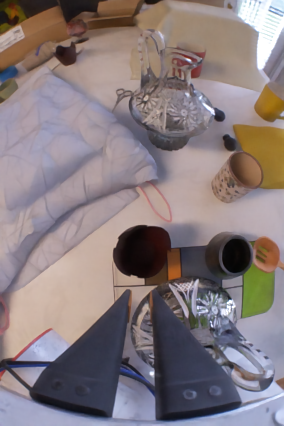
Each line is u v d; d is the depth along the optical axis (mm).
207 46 336
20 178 267
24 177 268
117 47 418
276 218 299
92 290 339
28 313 354
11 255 328
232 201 303
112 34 440
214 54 351
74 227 351
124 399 160
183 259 321
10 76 458
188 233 326
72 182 312
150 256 329
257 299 289
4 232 331
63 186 316
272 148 304
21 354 148
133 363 271
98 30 461
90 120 285
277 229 297
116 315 95
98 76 403
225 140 311
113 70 399
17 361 134
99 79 400
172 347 65
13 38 361
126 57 402
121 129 281
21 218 323
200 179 332
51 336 193
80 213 352
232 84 341
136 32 424
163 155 347
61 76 428
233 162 268
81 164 303
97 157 300
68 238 352
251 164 243
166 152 347
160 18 301
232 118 334
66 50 354
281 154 301
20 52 450
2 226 329
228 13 220
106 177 300
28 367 141
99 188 311
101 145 287
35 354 156
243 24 204
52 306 348
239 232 311
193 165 337
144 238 332
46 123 279
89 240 350
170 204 336
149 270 301
